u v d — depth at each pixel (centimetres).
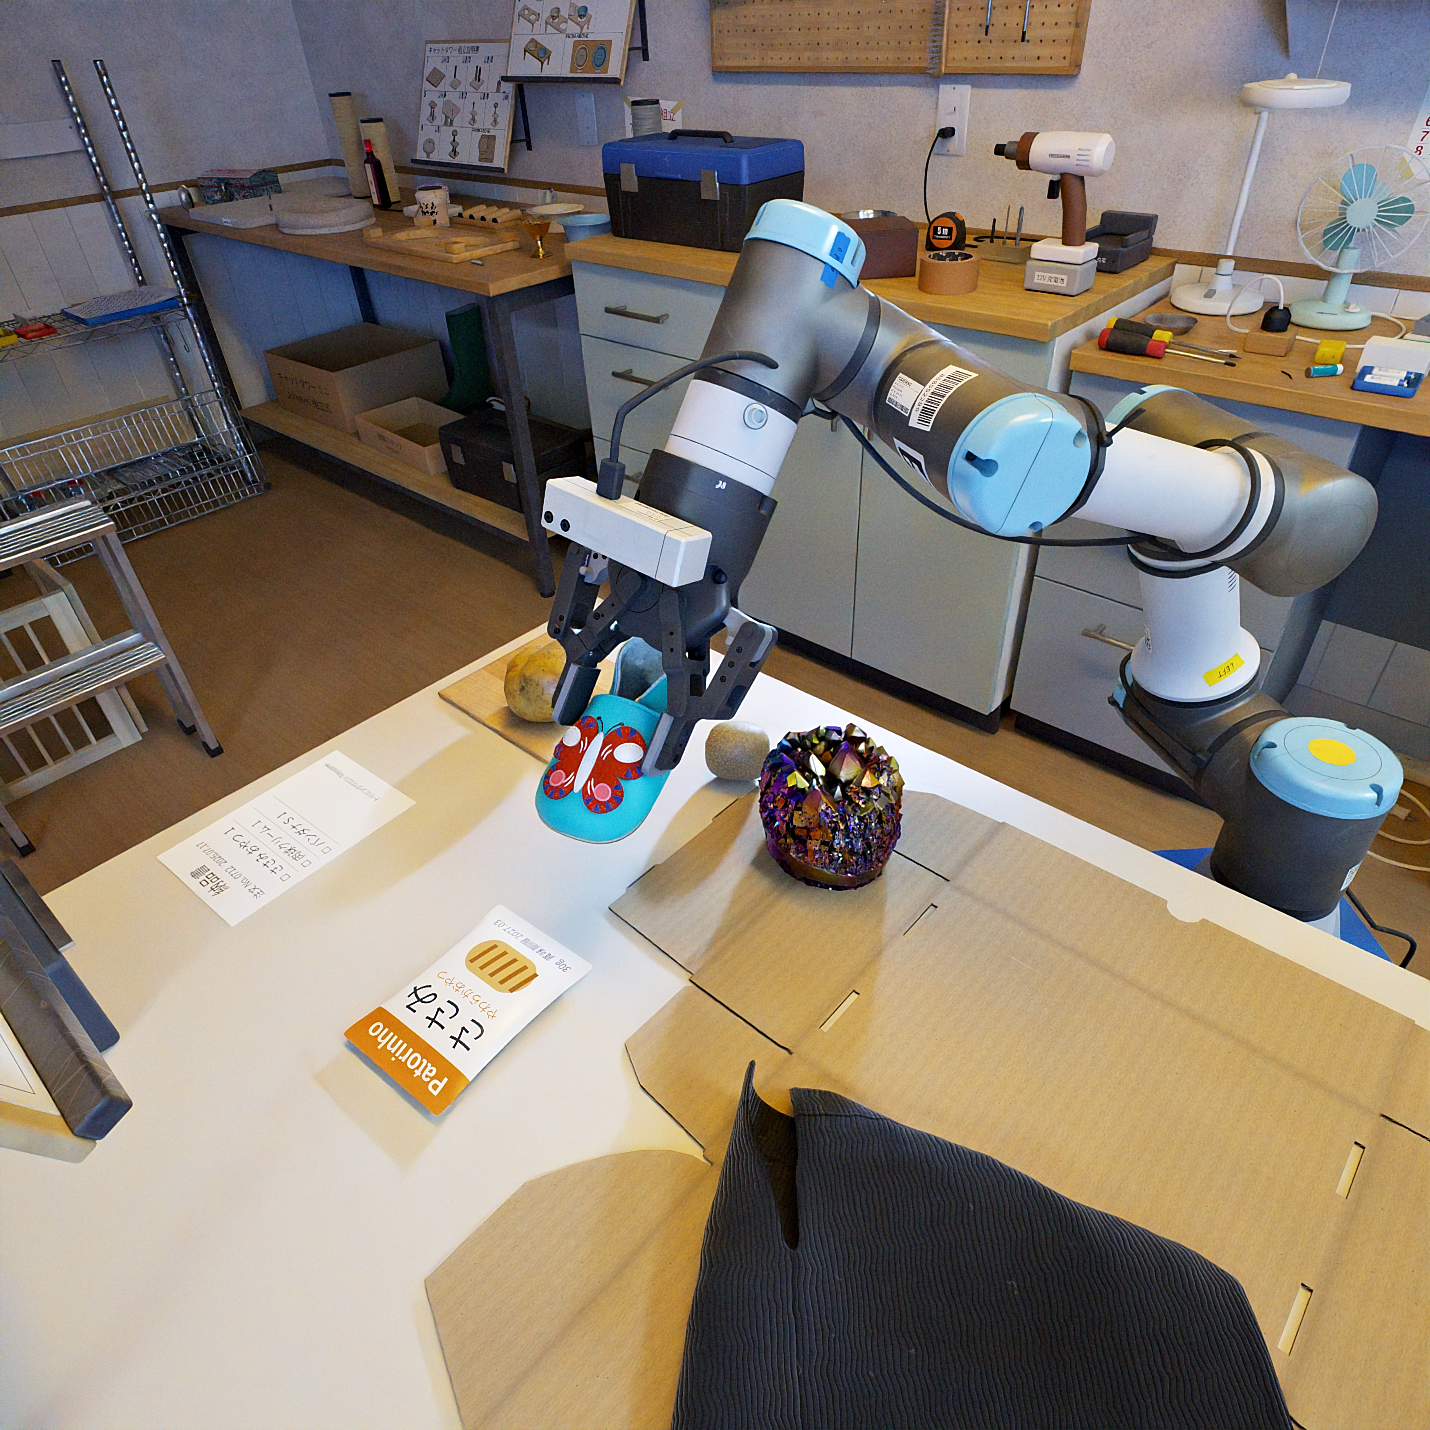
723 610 50.8
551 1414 39.3
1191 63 158.2
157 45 287.1
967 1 174.2
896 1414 38.2
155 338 316.6
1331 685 191.7
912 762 71.6
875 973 56.1
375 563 273.4
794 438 190.5
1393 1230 43.6
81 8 271.0
